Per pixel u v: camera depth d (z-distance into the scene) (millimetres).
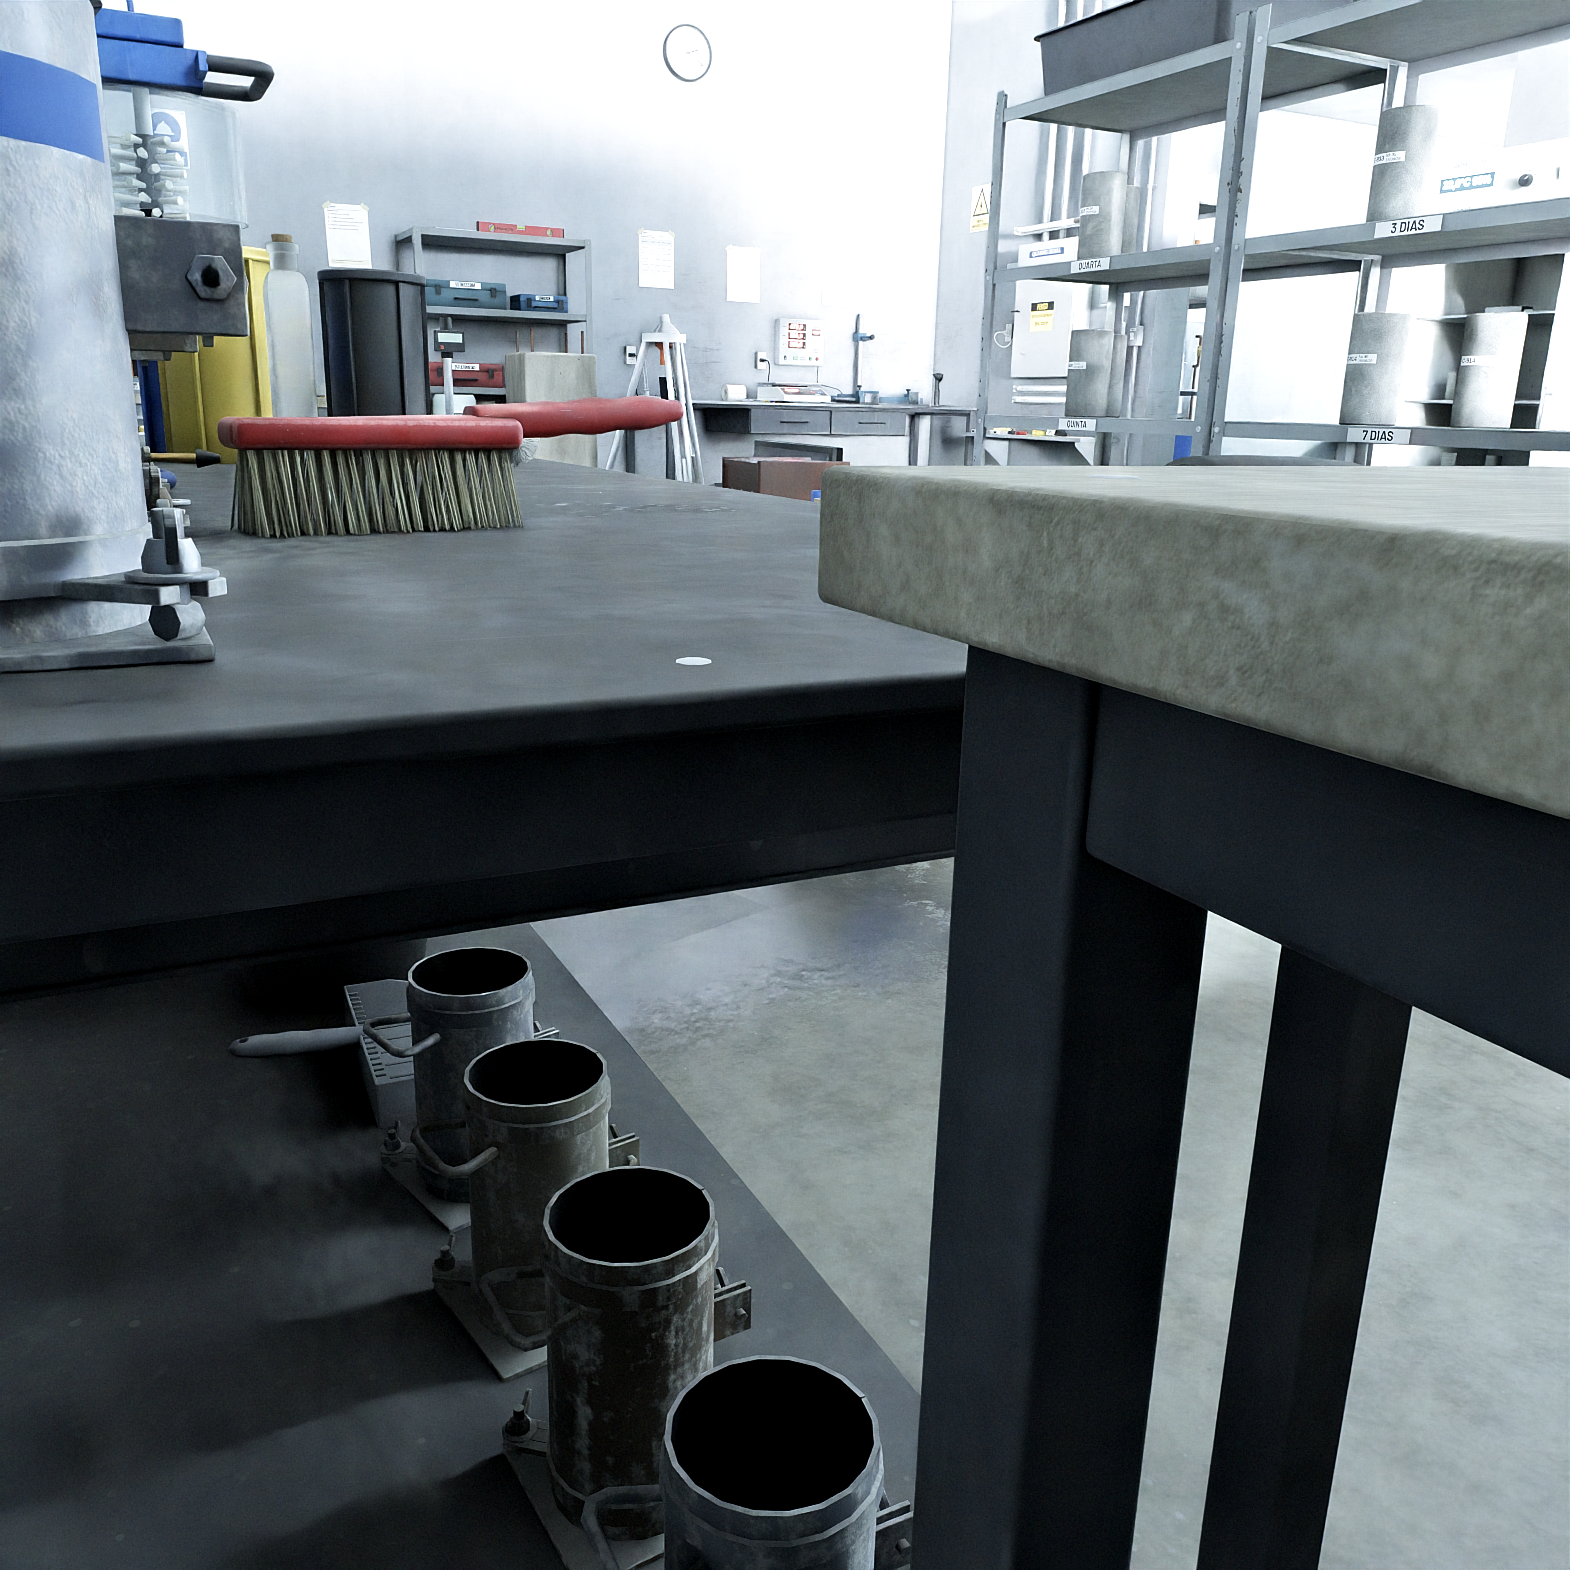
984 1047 287
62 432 357
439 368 6685
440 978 1205
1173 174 6438
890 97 7788
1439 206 4464
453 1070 1134
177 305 393
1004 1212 286
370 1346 998
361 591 504
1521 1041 175
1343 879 199
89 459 366
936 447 8433
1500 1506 1103
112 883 310
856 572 275
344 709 315
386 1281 1071
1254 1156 588
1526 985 174
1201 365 2658
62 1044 1445
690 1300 800
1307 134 9243
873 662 388
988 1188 291
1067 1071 268
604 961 2128
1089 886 258
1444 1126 1695
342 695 329
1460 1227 1484
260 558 596
